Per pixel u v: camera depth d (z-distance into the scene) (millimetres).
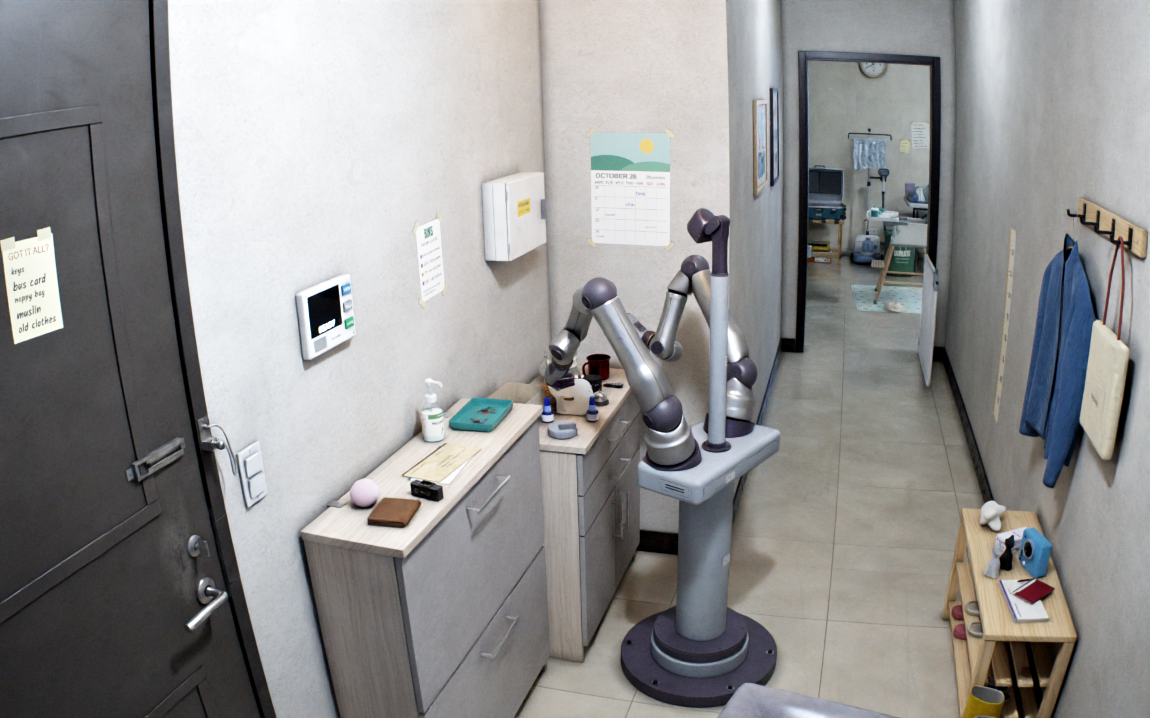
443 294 2530
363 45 1994
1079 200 2376
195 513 1533
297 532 1870
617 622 3138
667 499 3544
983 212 4350
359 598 1872
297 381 1852
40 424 1161
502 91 2847
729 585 3341
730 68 3056
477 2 2595
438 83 2396
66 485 1215
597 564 2930
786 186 5920
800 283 6075
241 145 1601
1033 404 2651
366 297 2117
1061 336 2413
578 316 2560
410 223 2309
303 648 1892
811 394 5377
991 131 4048
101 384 1290
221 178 1554
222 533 1601
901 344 6322
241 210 1623
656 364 2417
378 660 1915
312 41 1789
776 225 5386
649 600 3271
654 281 3299
